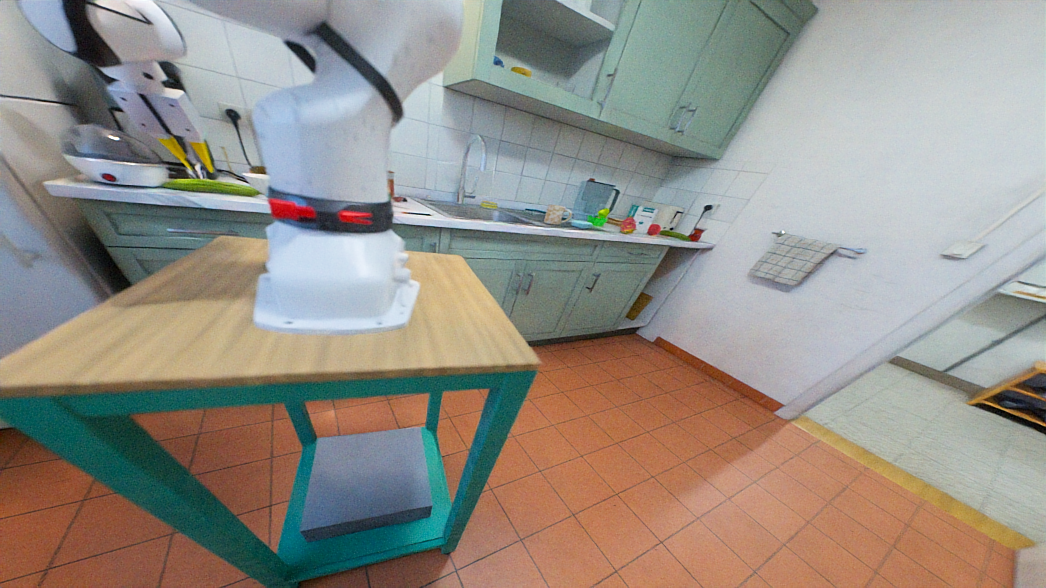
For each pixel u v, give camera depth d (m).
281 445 1.071
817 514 1.189
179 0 0.866
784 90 1.495
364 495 0.749
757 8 1.266
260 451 1.038
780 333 1.685
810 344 1.589
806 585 0.946
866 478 1.413
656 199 2.119
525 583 0.829
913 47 1.178
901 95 1.220
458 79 1.124
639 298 2.309
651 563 0.928
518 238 1.275
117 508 0.826
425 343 0.326
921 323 1.272
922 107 1.186
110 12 0.466
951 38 1.110
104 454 0.262
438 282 0.492
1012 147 1.053
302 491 0.818
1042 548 1.125
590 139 1.649
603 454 1.278
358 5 0.230
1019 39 1.011
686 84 1.370
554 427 1.370
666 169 2.005
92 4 0.430
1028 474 1.650
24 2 0.429
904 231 1.275
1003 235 1.096
